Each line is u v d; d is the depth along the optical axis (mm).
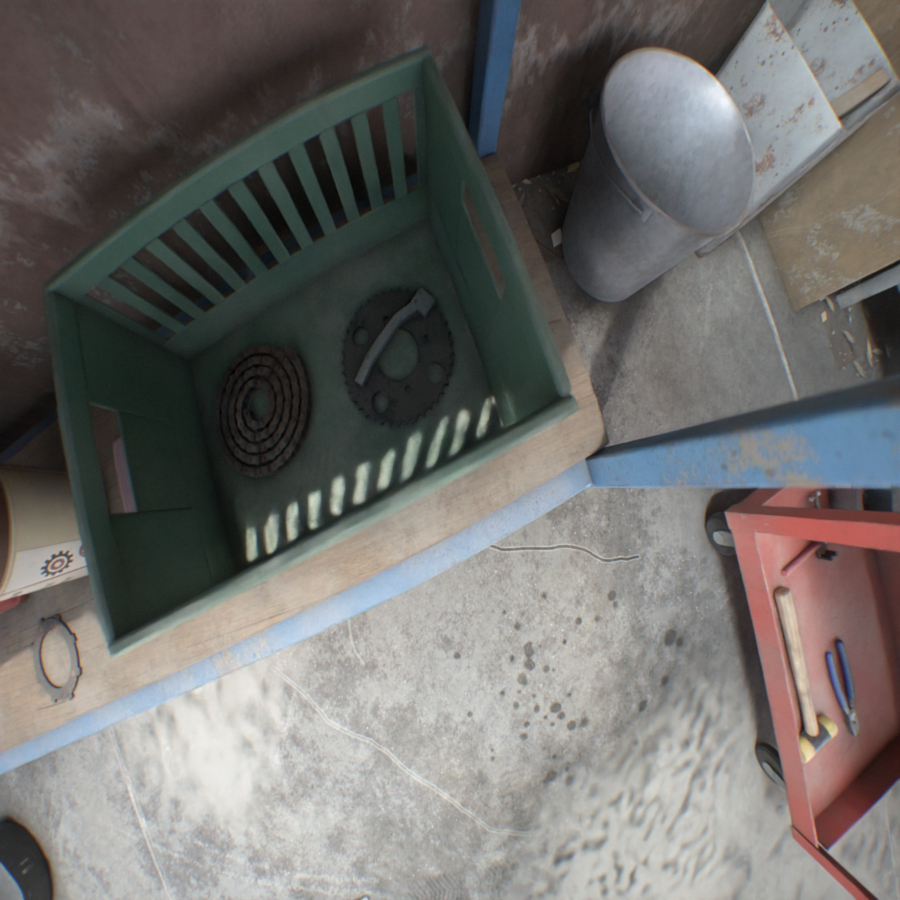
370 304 411
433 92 234
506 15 274
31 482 307
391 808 559
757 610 459
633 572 582
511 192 431
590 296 609
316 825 556
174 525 311
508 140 507
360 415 411
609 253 476
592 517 588
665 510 588
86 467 222
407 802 560
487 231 239
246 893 546
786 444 152
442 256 421
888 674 465
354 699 571
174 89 248
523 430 213
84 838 547
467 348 415
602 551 584
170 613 207
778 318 610
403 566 425
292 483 407
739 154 376
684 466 245
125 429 276
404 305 411
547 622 578
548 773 562
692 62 366
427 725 568
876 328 611
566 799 560
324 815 558
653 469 289
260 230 308
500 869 552
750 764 559
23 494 292
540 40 365
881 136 380
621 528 586
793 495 484
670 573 582
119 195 293
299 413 402
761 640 462
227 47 244
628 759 563
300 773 562
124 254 239
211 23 224
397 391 405
